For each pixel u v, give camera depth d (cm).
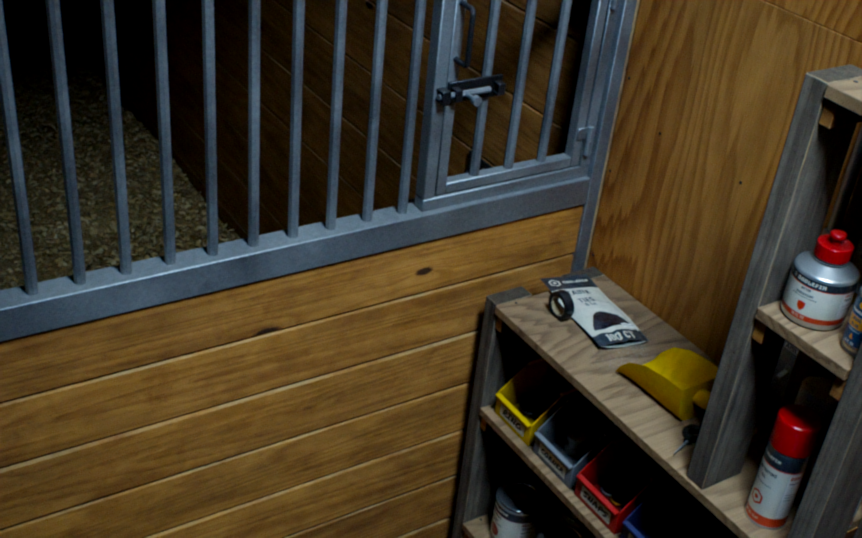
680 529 201.7
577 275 224.9
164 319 182.0
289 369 203.4
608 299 218.4
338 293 200.0
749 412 168.9
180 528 209.7
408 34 273.5
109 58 154.8
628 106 209.8
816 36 169.3
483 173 205.9
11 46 513.1
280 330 197.8
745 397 165.7
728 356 161.7
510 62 239.3
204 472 205.4
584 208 223.6
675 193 204.0
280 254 187.0
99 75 528.1
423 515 249.6
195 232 412.1
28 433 179.4
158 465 198.1
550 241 224.0
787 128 178.2
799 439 157.8
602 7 199.2
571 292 218.1
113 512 198.4
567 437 215.3
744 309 156.8
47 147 458.8
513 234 216.9
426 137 193.9
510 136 204.7
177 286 179.0
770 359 163.8
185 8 405.7
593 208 224.6
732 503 171.9
